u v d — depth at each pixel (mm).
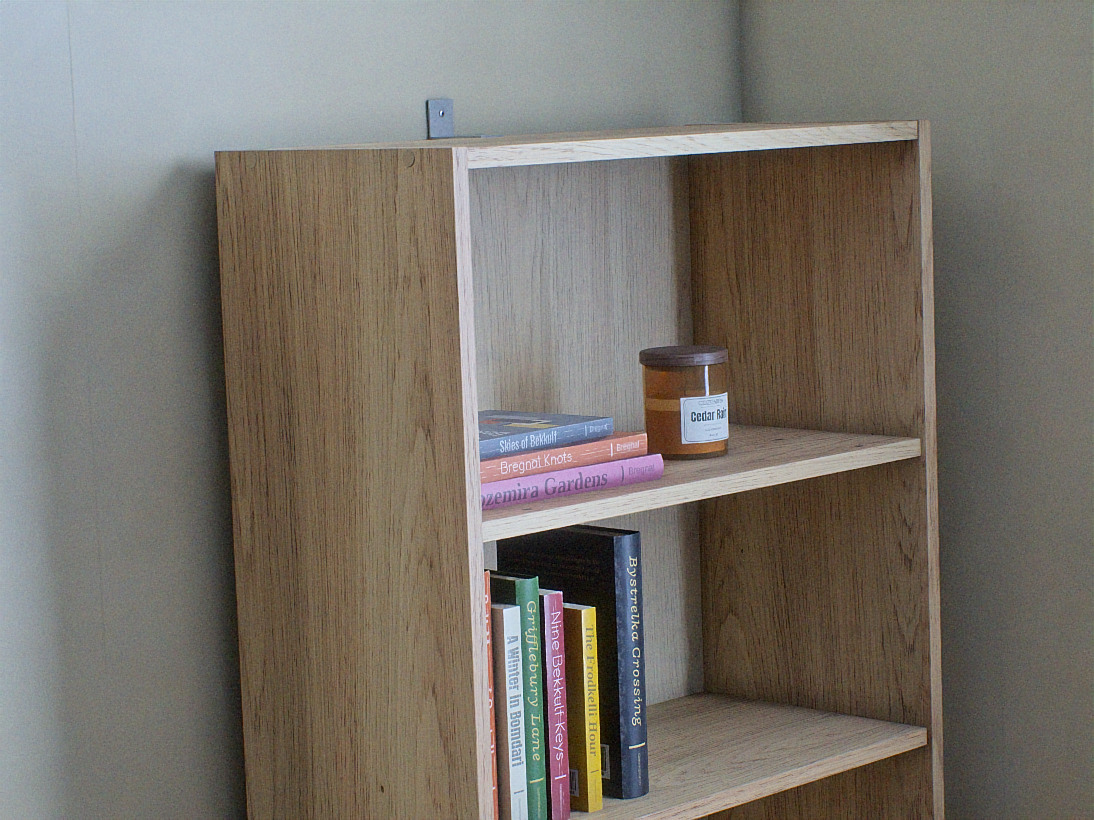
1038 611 2735
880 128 2574
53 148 2311
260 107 2465
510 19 2680
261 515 2400
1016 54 2682
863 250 2675
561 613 2378
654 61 2829
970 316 2753
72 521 2346
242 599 2431
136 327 2382
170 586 2424
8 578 2303
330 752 2370
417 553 2266
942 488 2800
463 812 2261
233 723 2483
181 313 2416
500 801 2350
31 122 2294
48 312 2317
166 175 2396
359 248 2274
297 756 2402
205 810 2466
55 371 2325
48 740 2341
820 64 2850
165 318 2404
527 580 2344
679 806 2432
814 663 2774
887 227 2652
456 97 2635
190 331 2424
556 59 2728
